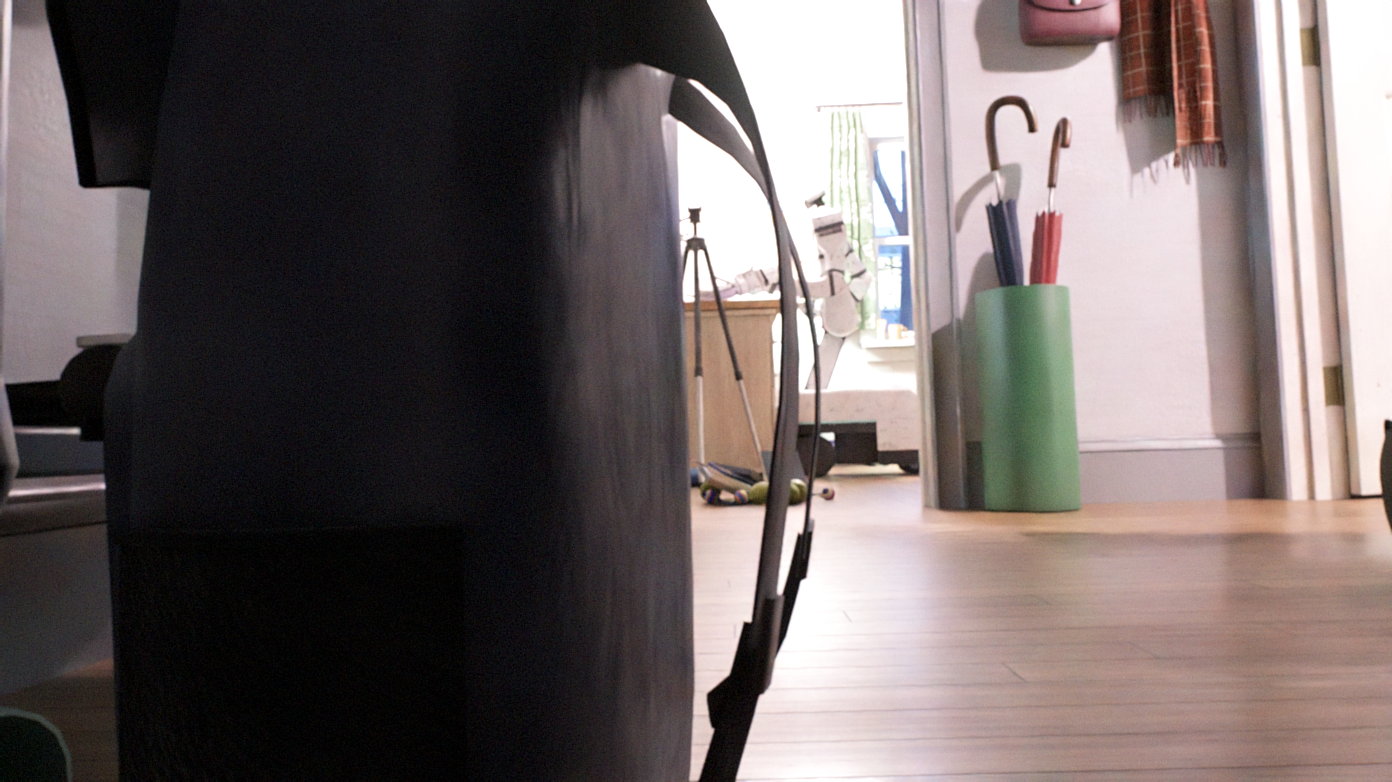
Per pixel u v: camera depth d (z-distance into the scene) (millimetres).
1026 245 2219
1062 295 2006
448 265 250
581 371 281
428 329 247
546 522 263
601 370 293
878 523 1844
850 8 4654
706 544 1565
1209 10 2231
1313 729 524
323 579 230
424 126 251
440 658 234
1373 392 2046
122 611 250
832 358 4256
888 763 491
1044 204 2223
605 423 294
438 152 252
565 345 274
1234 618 831
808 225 5613
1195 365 2195
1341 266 2076
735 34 4910
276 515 244
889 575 1152
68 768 421
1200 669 660
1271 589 970
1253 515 1765
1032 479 1969
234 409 248
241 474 246
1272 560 1176
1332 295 2103
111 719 621
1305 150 2110
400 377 245
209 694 232
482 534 249
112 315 856
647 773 320
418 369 246
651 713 328
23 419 530
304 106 253
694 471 3562
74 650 771
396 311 246
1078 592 989
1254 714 554
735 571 1231
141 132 306
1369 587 964
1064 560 1236
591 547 281
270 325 248
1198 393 2191
